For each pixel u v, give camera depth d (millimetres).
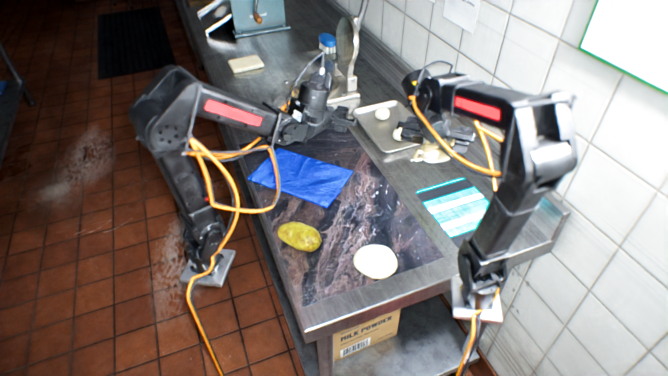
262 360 1618
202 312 1775
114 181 2403
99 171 2471
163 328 1723
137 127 658
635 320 848
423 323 1502
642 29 672
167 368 1601
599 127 810
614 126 780
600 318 932
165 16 4265
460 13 1101
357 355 1420
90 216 2201
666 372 813
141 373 1588
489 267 768
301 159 1204
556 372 1122
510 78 997
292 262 937
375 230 1002
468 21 1080
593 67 789
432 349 1431
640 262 803
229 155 800
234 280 1891
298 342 1457
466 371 1574
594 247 896
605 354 945
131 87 3202
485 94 631
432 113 826
